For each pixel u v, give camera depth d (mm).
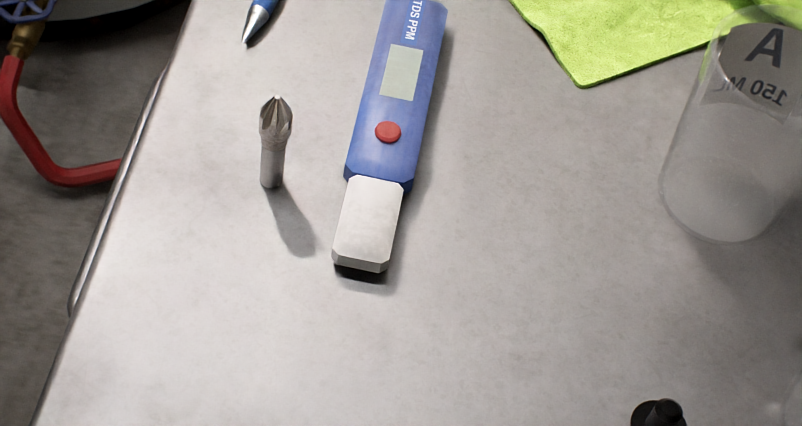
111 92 1709
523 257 508
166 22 1796
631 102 565
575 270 507
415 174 527
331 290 489
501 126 548
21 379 1443
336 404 460
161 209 502
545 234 516
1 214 1572
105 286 478
